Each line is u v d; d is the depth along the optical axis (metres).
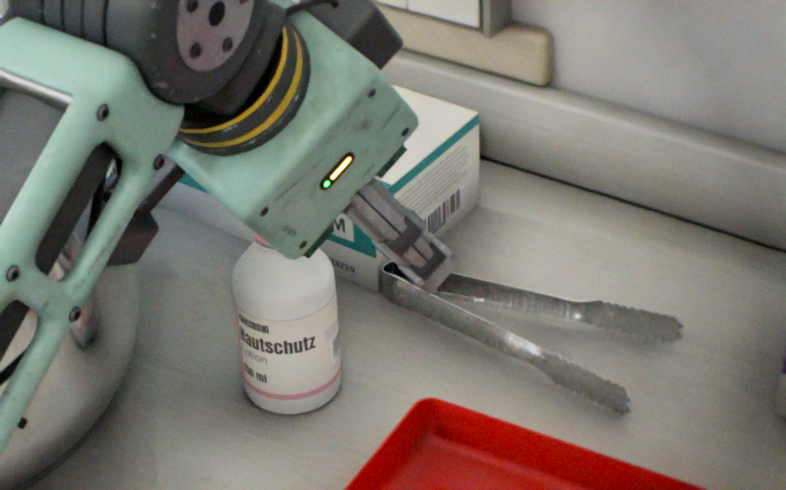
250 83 0.606
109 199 0.578
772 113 0.977
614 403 0.902
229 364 0.974
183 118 0.627
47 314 0.564
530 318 0.979
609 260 1.015
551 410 0.914
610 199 1.065
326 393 0.931
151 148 0.575
